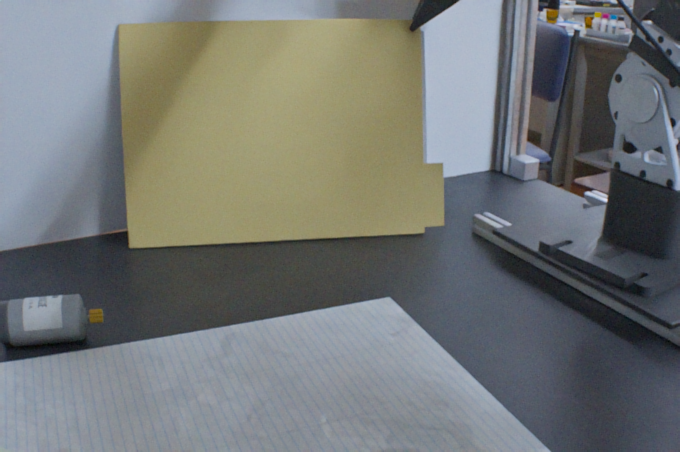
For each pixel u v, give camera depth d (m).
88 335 0.570
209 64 0.722
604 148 3.454
